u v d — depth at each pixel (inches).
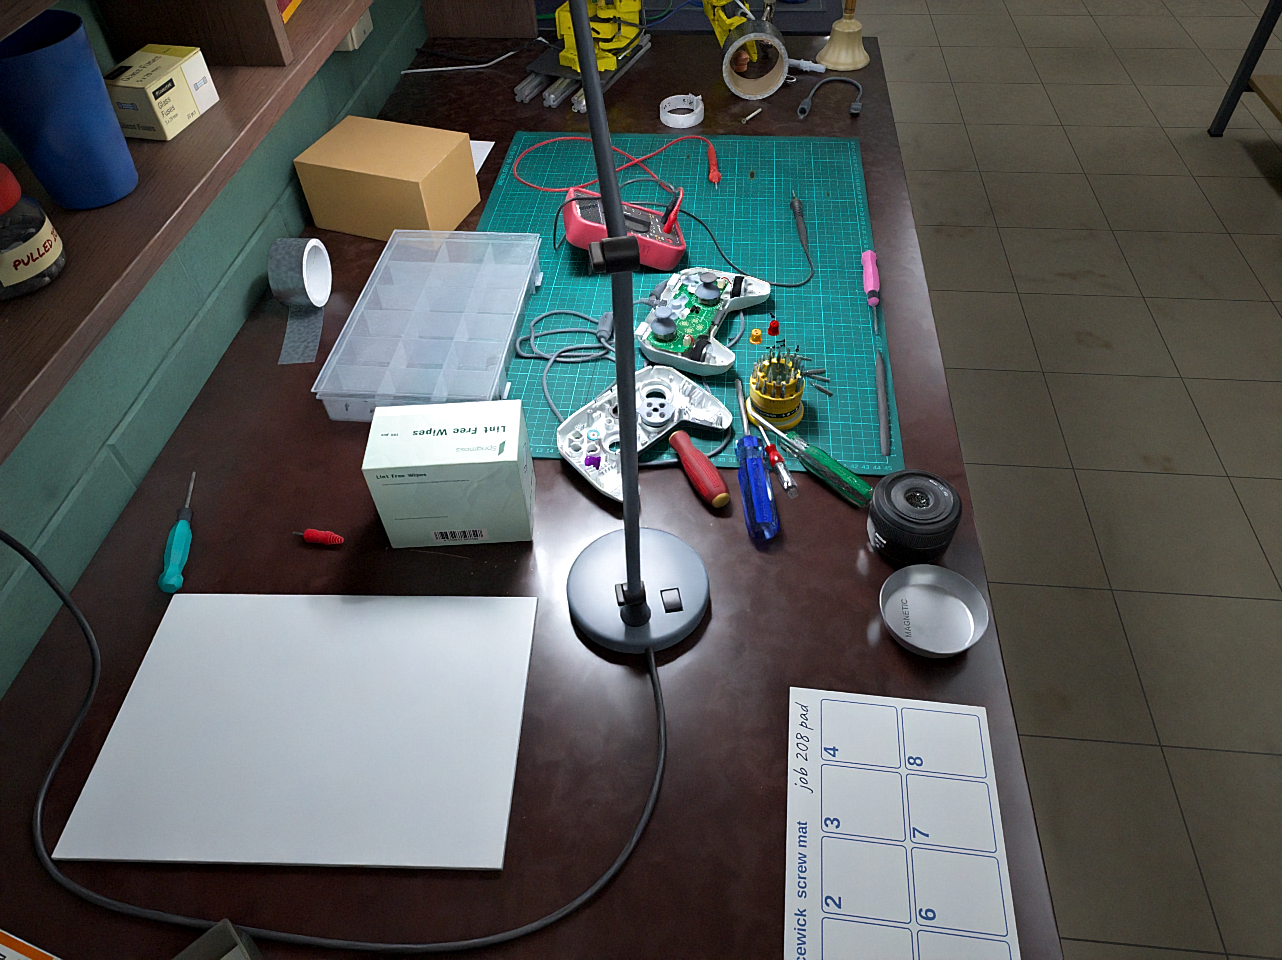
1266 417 73.54
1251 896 48.62
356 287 39.57
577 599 26.99
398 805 23.33
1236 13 130.01
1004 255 90.36
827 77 52.61
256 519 30.48
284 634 27.05
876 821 22.80
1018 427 73.63
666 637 26.05
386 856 22.45
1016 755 23.95
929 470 31.07
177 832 23.02
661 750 24.14
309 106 43.43
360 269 40.52
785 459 31.49
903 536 27.00
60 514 28.43
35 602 27.51
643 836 22.79
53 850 23.00
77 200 22.98
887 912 21.33
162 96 25.33
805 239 40.27
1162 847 50.52
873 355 35.18
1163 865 49.85
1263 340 80.17
